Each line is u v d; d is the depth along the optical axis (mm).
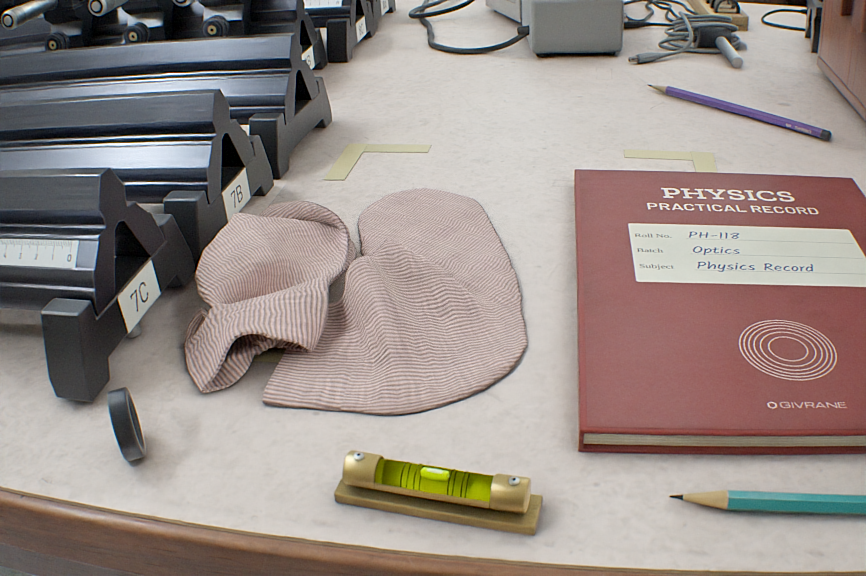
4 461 313
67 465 310
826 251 400
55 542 301
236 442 321
